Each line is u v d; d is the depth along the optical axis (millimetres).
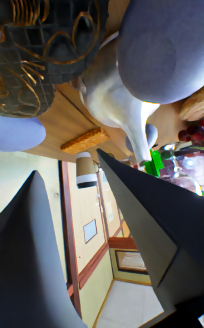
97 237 1722
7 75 52
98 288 1412
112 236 2172
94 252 1555
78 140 229
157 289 63
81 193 1655
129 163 543
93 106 118
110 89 96
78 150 270
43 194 72
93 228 1715
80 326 61
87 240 1513
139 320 1154
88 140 226
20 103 69
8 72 51
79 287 1145
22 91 61
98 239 1731
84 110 160
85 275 1252
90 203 1801
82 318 1067
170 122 240
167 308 57
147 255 53
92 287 1322
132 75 51
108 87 96
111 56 84
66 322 50
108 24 77
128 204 51
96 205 1954
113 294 1534
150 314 1194
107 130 229
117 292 1556
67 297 59
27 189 57
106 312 1301
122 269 1788
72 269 1129
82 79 111
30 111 76
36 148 250
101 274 1551
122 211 71
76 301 1056
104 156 68
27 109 74
